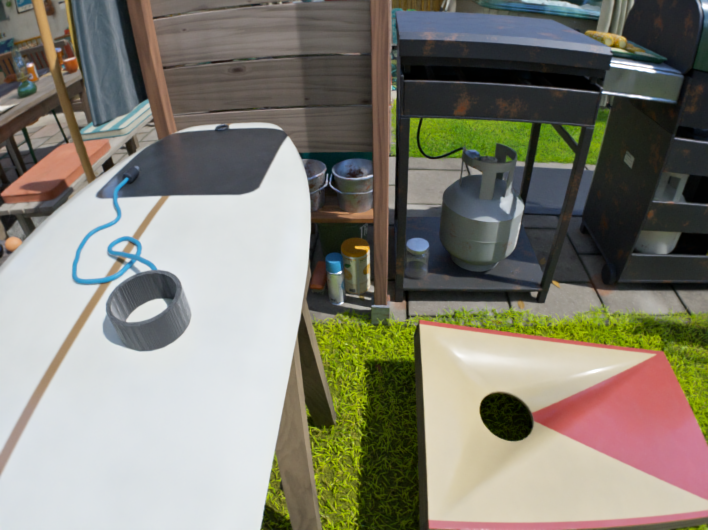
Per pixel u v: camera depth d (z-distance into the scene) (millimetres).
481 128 3039
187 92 1111
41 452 332
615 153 1626
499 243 1529
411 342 1507
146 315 472
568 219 1383
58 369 408
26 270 540
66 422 359
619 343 1453
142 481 322
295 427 740
